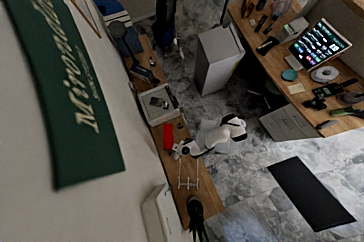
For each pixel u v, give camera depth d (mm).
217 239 1845
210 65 1609
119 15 1483
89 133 442
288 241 1829
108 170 455
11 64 352
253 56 1785
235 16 1885
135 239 497
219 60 1594
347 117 1460
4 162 259
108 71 963
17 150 279
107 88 795
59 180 304
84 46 739
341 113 1404
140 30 2879
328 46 1403
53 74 426
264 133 2176
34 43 428
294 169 2018
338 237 1841
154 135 1441
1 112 287
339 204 1911
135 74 1584
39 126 329
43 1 601
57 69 453
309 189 1953
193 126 2265
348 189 1957
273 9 1800
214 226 1878
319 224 1861
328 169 2018
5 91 311
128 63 1714
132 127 920
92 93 575
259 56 1707
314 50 1470
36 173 287
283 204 1920
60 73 455
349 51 1565
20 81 347
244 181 2001
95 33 1111
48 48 469
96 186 402
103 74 841
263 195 1950
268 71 1645
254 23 1833
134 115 1106
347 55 1583
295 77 1588
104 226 386
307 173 2002
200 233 889
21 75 357
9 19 422
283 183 1975
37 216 269
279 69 1643
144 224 585
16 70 354
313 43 1467
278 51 1706
